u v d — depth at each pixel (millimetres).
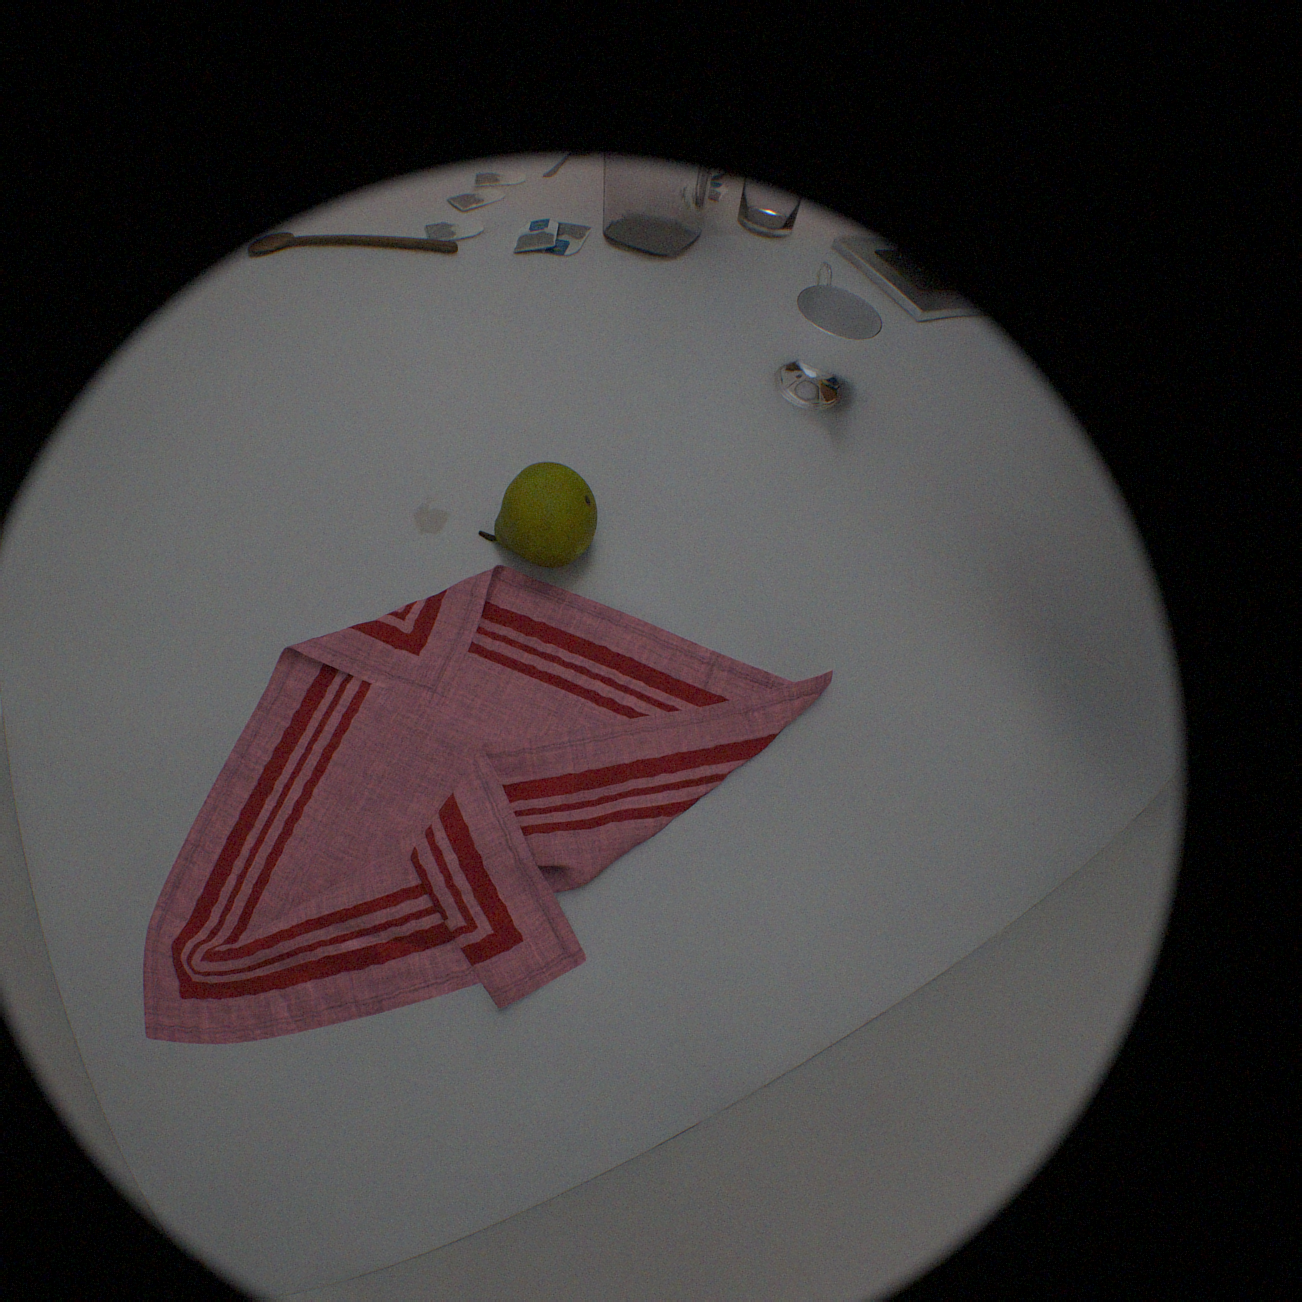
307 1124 318
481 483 420
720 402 437
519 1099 322
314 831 359
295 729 376
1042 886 343
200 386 458
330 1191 309
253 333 473
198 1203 304
